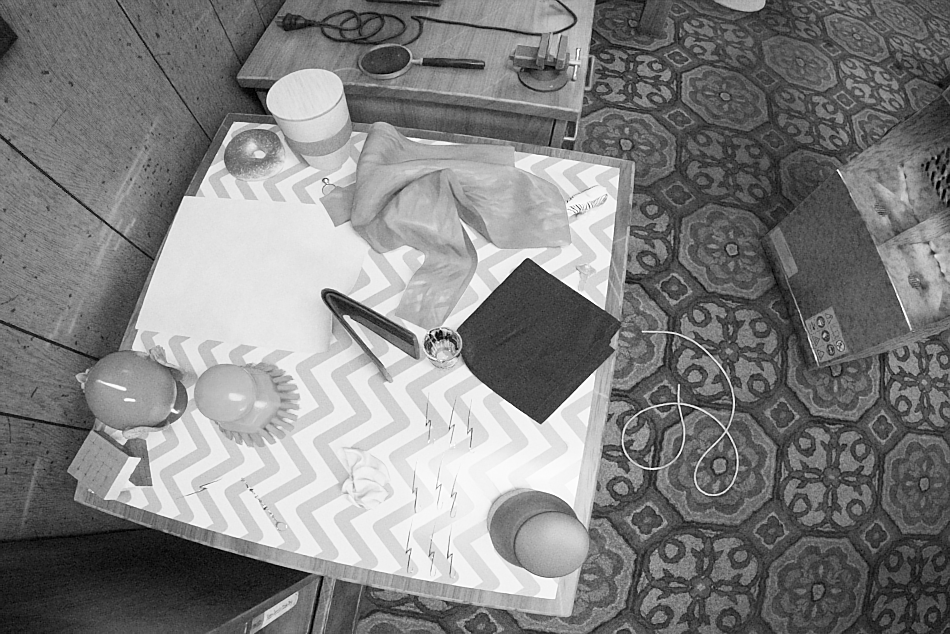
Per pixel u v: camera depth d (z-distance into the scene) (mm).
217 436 584
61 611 343
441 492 569
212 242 670
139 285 685
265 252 665
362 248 667
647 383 1373
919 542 1207
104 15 478
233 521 550
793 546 1219
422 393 607
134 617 389
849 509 1249
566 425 597
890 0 2068
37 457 520
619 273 664
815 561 1202
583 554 360
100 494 496
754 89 1756
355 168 712
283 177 707
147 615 404
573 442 590
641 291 1463
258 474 570
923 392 1365
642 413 1345
